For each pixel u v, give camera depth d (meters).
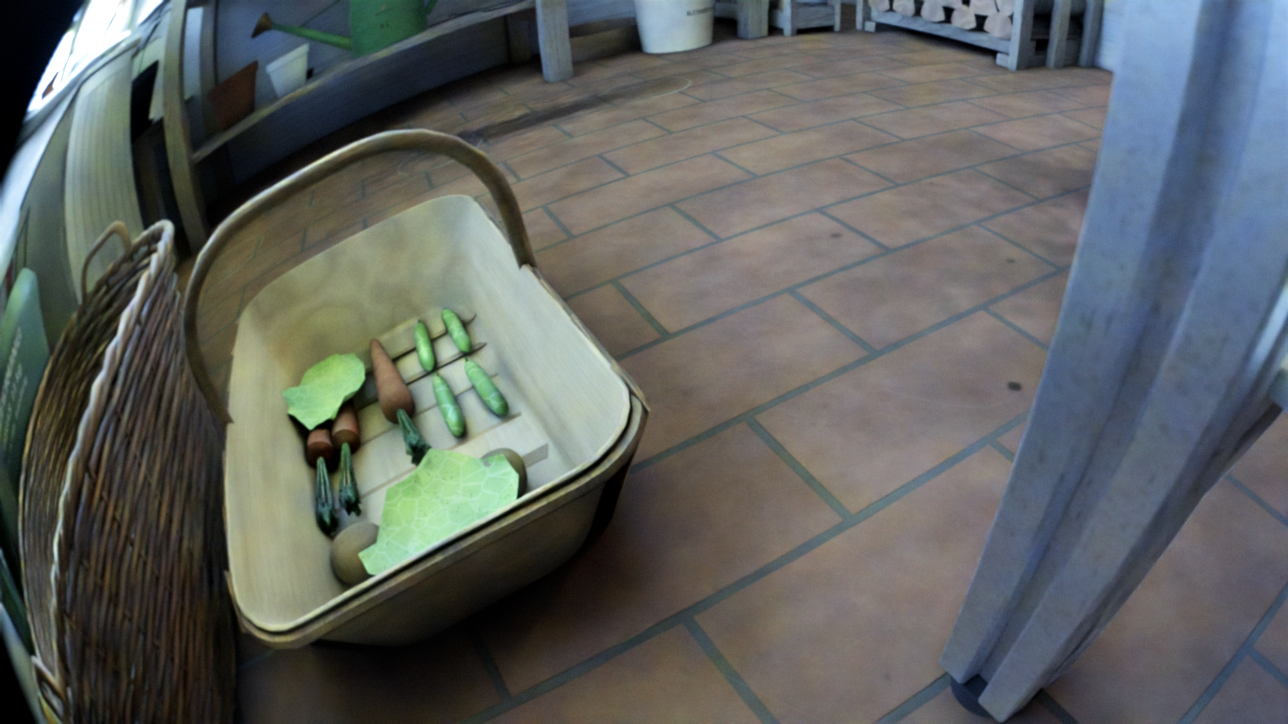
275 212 0.832
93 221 0.309
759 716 0.307
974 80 1.134
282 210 0.831
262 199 0.245
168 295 0.262
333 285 0.472
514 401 0.464
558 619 0.341
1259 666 0.314
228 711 0.220
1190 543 0.385
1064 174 0.798
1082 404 0.161
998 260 0.624
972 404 0.476
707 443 0.444
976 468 0.432
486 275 0.489
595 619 0.343
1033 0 1.111
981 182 0.760
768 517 0.401
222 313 0.589
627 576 0.366
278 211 0.832
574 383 0.375
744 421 0.460
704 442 0.444
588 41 1.300
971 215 0.692
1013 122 0.947
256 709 0.247
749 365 0.503
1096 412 0.161
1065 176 0.793
